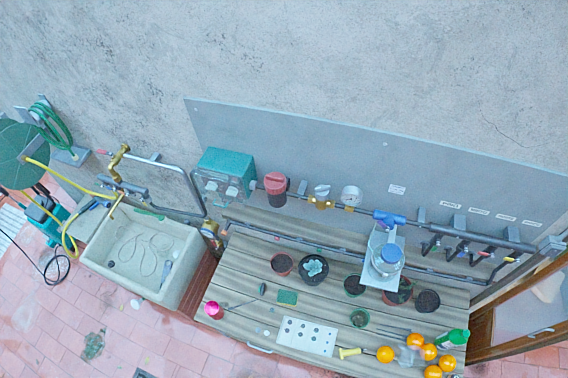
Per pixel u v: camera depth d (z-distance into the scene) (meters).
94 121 1.260
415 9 0.523
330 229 1.238
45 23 0.857
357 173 0.942
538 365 1.467
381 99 0.717
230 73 0.812
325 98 0.774
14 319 1.856
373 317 1.290
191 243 1.584
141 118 1.115
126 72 0.940
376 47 0.617
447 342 1.060
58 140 1.499
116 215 1.755
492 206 0.840
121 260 1.703
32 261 2.182
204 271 1.831
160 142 1.204
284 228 1.255
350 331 1.261
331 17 0.598
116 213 1.752
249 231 1.589
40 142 1.453
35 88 1.221
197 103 0.932
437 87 0.635
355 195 0.891
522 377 1.444
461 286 1.330
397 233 1.129
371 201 1.028
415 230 1.075
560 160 0.635
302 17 0.620
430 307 1.218
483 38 0.512
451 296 1.306
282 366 1.681
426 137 0.755
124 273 1.655
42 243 2.293
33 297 1.979
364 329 1.261
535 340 0.834
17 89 1.292
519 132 0.632
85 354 1.724
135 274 1.650
